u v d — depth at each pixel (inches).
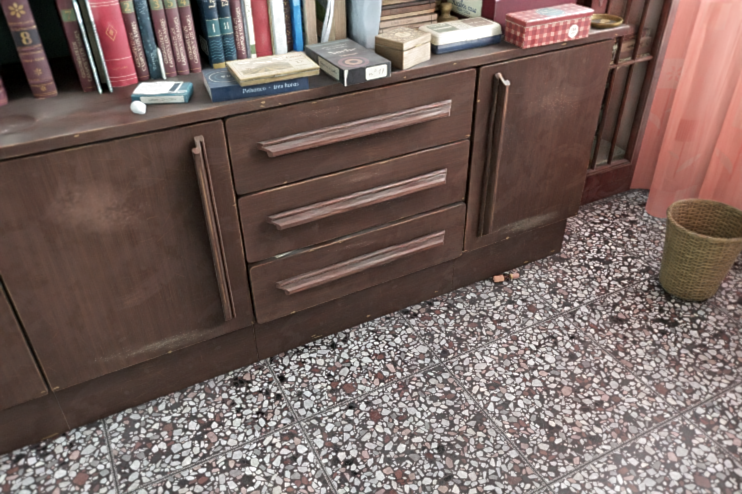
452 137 58.54
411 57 51.98
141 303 51.63
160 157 46.10
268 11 53.36
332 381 60.81
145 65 49.90
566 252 78.37
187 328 55.14
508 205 67.16
